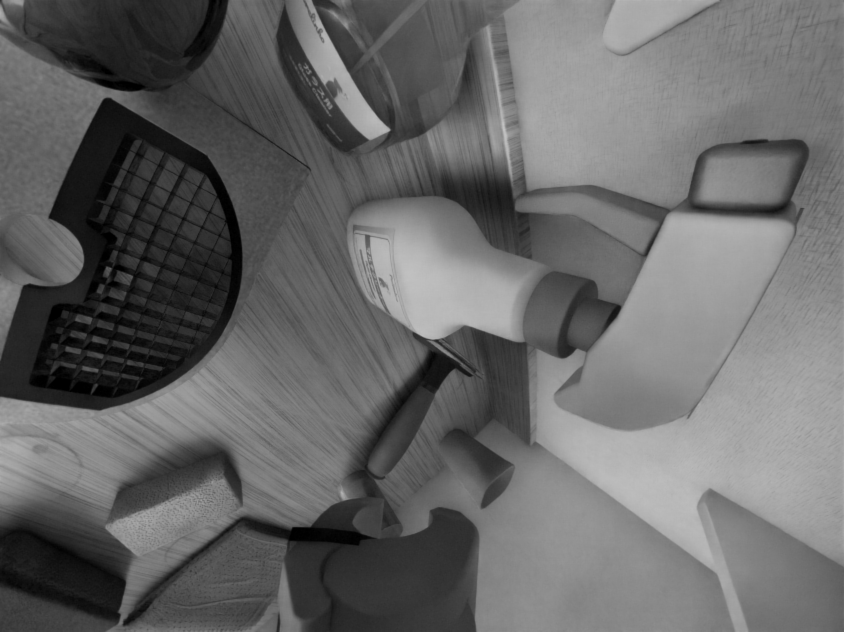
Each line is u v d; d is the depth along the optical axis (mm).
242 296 162
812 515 128
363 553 88
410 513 386
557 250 196
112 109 100
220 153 130
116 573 177
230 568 229
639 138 116
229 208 142
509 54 138
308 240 188
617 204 66
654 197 125
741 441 148
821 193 77
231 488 185
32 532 137
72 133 95
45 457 132
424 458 376
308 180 173
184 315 155
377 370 267
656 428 203
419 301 144
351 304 226
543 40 122
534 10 116
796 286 95
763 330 113
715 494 179
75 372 123
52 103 88
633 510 291
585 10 102
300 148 163
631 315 69
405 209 139
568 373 262
